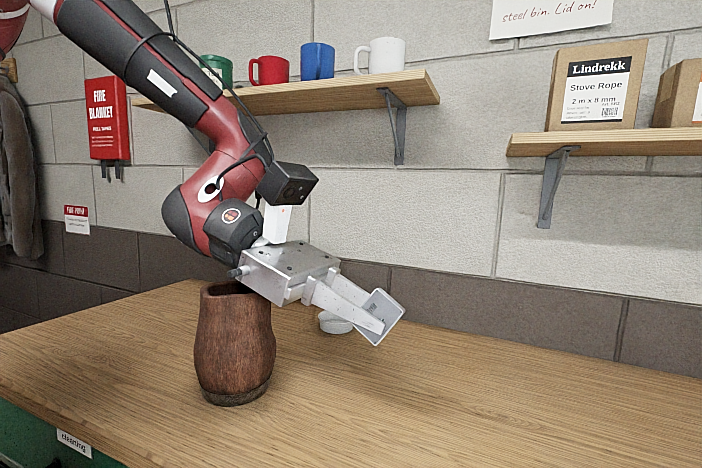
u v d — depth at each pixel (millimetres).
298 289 376
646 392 590
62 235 1468
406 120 811
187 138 1106
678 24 600
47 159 1445
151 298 959
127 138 1210
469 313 804
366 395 549
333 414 501
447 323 829
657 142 474
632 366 677
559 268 718
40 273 1579
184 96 457
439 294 828
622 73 534
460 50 745
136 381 566
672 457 446
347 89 678
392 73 616
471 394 563
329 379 590
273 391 551
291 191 403
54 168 1432
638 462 435
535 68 693
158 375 585
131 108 1197
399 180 835
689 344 646
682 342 650
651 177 639
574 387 595
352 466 410
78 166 1363
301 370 616
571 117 567
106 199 1316
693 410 546
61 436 544
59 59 1328
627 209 659
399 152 811
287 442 444
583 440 469
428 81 626
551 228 715
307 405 519
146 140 1186
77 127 1335
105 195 1316
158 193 1193
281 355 667
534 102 700
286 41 916
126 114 1199
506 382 602
